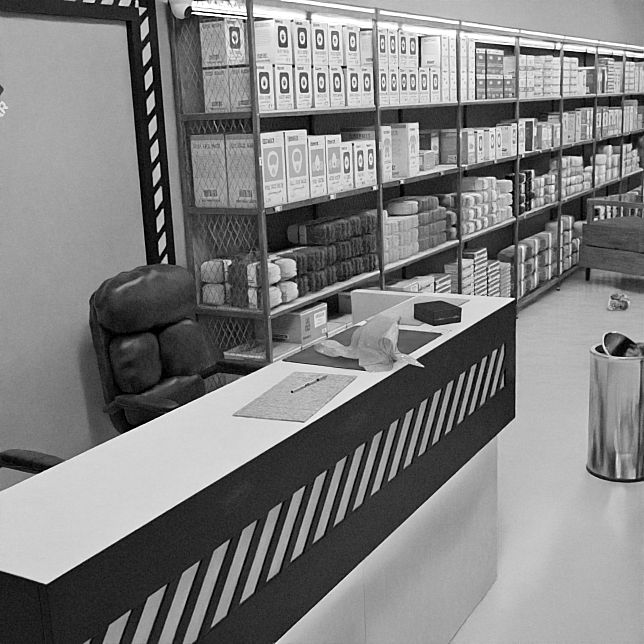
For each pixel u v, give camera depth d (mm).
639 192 11523
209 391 4764
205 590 1780
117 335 3774
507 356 3219
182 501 1687
